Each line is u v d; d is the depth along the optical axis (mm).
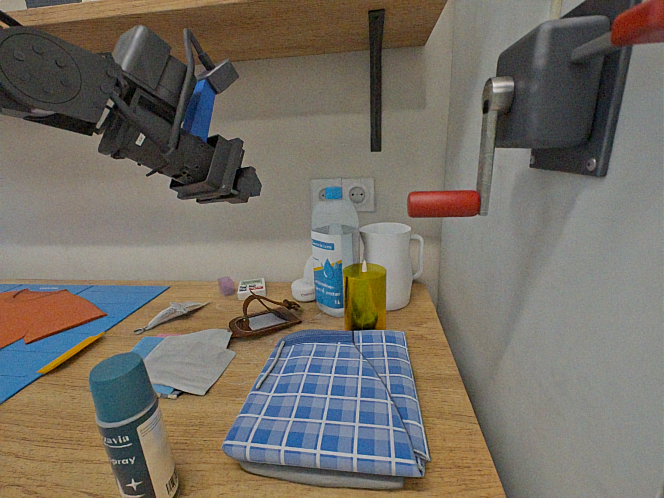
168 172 348
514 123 235
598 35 196
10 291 816
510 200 359
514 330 350
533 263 308
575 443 244
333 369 415
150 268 874
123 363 265
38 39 238
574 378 245
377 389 378
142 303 721
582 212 235
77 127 319
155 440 279
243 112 719
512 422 356
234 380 470
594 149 213
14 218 881
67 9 447
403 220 746
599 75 203
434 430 373
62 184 831
